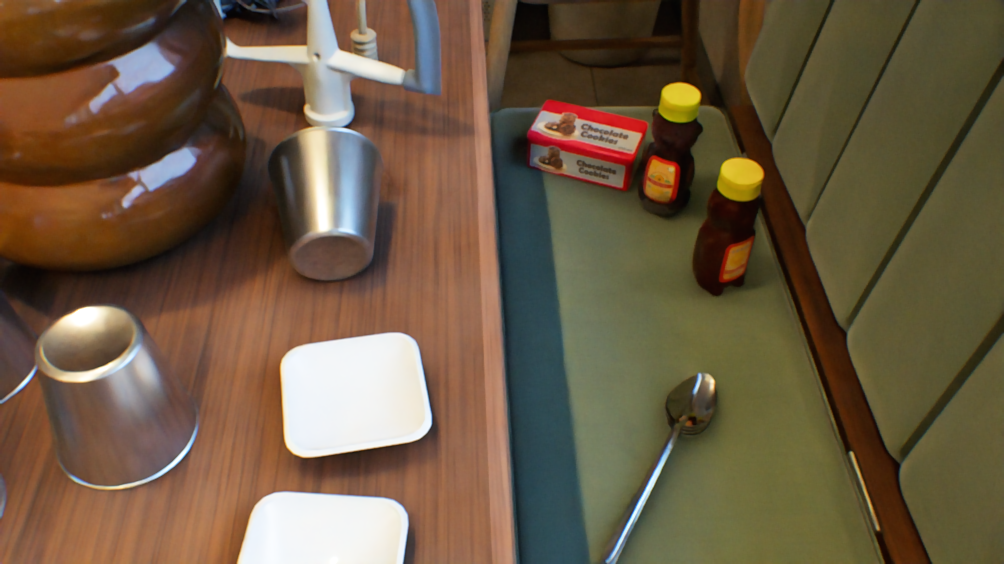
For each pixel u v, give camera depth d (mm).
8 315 547
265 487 516
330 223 587
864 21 923
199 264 633
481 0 881
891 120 863
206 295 613
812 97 1026
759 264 1056
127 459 503
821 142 996
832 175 973
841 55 962
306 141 616
